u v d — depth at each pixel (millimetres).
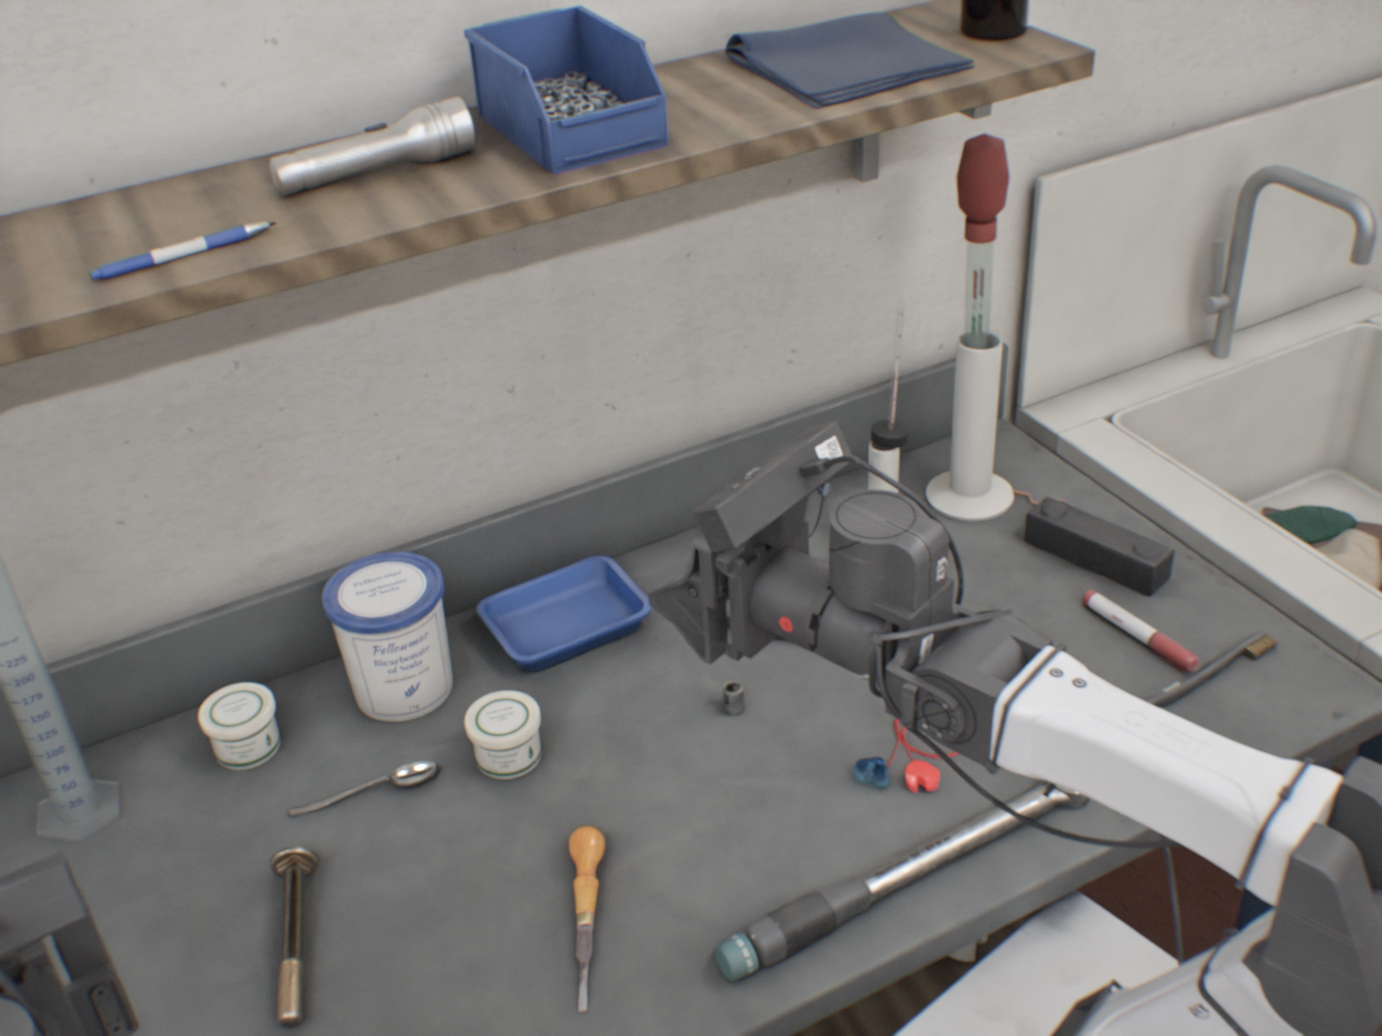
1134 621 1461
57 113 1158
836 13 1450
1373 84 1846
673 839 1286
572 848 1253
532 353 1477
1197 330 1919
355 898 1253
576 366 1510
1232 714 1371
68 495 1318
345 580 1411
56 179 1182
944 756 905
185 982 1192
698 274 1526
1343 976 751
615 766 1364
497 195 1136
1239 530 1602
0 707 1362
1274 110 1790
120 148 1193
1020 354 1815
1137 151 1711
